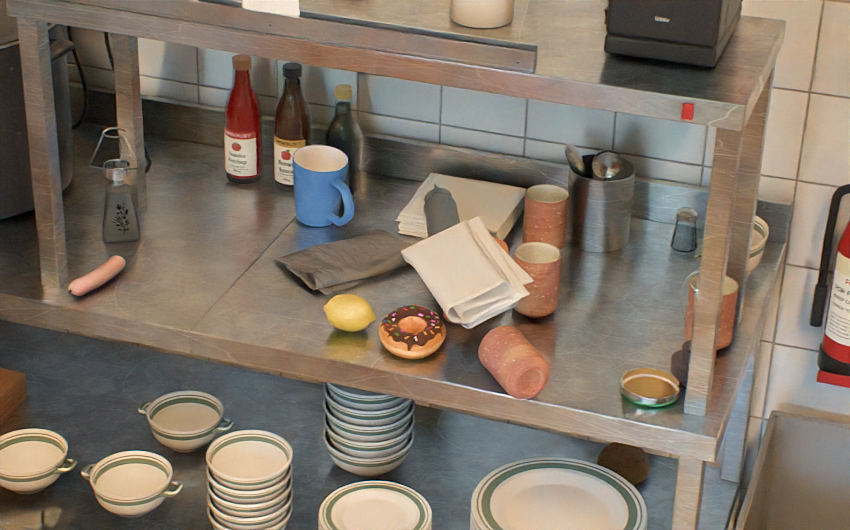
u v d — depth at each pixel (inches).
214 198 114.81
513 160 115.04
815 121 108.37
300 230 111.11
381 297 103.68
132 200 108.83
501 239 110.24
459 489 116.48
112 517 112.76
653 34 87.95
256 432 111.10
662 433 92.39
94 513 113.09
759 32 92.97
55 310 102.01
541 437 122.29
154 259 107.05
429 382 95.77
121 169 108.63
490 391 94.81
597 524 105.91
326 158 112.09
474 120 115.81
